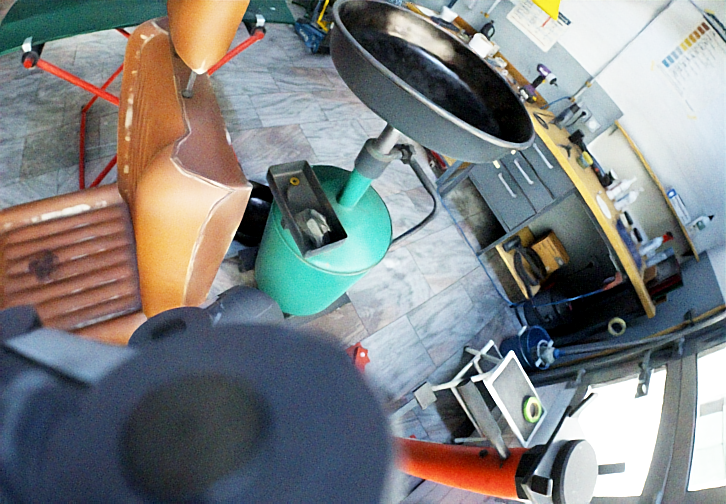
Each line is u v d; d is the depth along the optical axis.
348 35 0.335
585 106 1.583
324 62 2.440
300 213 0.702
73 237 0.606
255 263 1.117
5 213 0.463
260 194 1.469
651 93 1.234
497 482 0.343
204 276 0.483
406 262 1.720
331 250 0.761
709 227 1.101
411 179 2.112
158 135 0.342
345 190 0.746
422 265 1.762
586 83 1.486
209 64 0.312
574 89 1.637
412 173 2.152
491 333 1.739
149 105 0.365
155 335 0.063
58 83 1.173
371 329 1.419
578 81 1.595
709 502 0.197
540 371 1.540
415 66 0.596
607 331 1.437
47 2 0.452
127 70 0.448
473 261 1.982
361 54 0.329
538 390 1.318
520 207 1.678
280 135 1.778
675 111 1.143
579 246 1.915
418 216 1.954
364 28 0.529
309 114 1.992
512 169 1.654
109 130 1.250
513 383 1.031
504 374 1.037
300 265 0.769
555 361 1.584
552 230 2.067
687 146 1.141
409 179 2.102
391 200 1.916
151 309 0.551
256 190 1.446
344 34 0.338
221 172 0.346
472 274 1.916
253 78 1.941
